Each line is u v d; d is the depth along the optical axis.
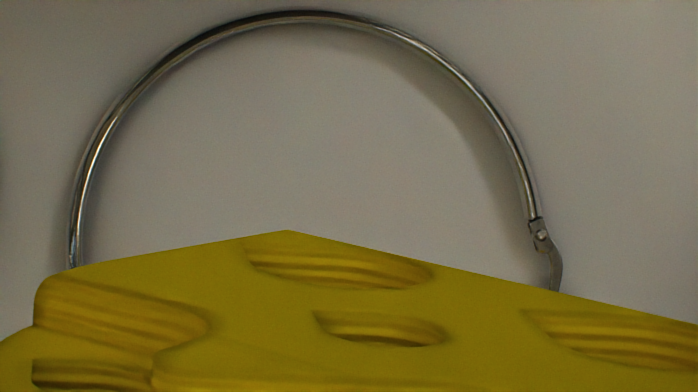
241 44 0.168
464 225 0.170
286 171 0.168
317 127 0.168
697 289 0.172
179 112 0.167
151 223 0.166
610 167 0.171
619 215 0.171
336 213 0.168
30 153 0.165
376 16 0.169
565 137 0.171
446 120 0.170
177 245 0.166
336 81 0.169
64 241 0.165
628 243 0.171
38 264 0.165
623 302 0.171
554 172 0.171
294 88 0.168
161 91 0.167
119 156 0.166
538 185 0.171
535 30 0.171
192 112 0.167
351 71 0.169
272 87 0.168
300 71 0.168
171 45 0.167
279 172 0.168
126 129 0.166
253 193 0.167
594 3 0.172
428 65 0.170
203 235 0.167
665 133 0.172
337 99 0.169
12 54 0.165
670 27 0.172
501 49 0.171
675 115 0.172
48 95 0.166
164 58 0.165
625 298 0.171
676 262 0.172
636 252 0.171
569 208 0.171
